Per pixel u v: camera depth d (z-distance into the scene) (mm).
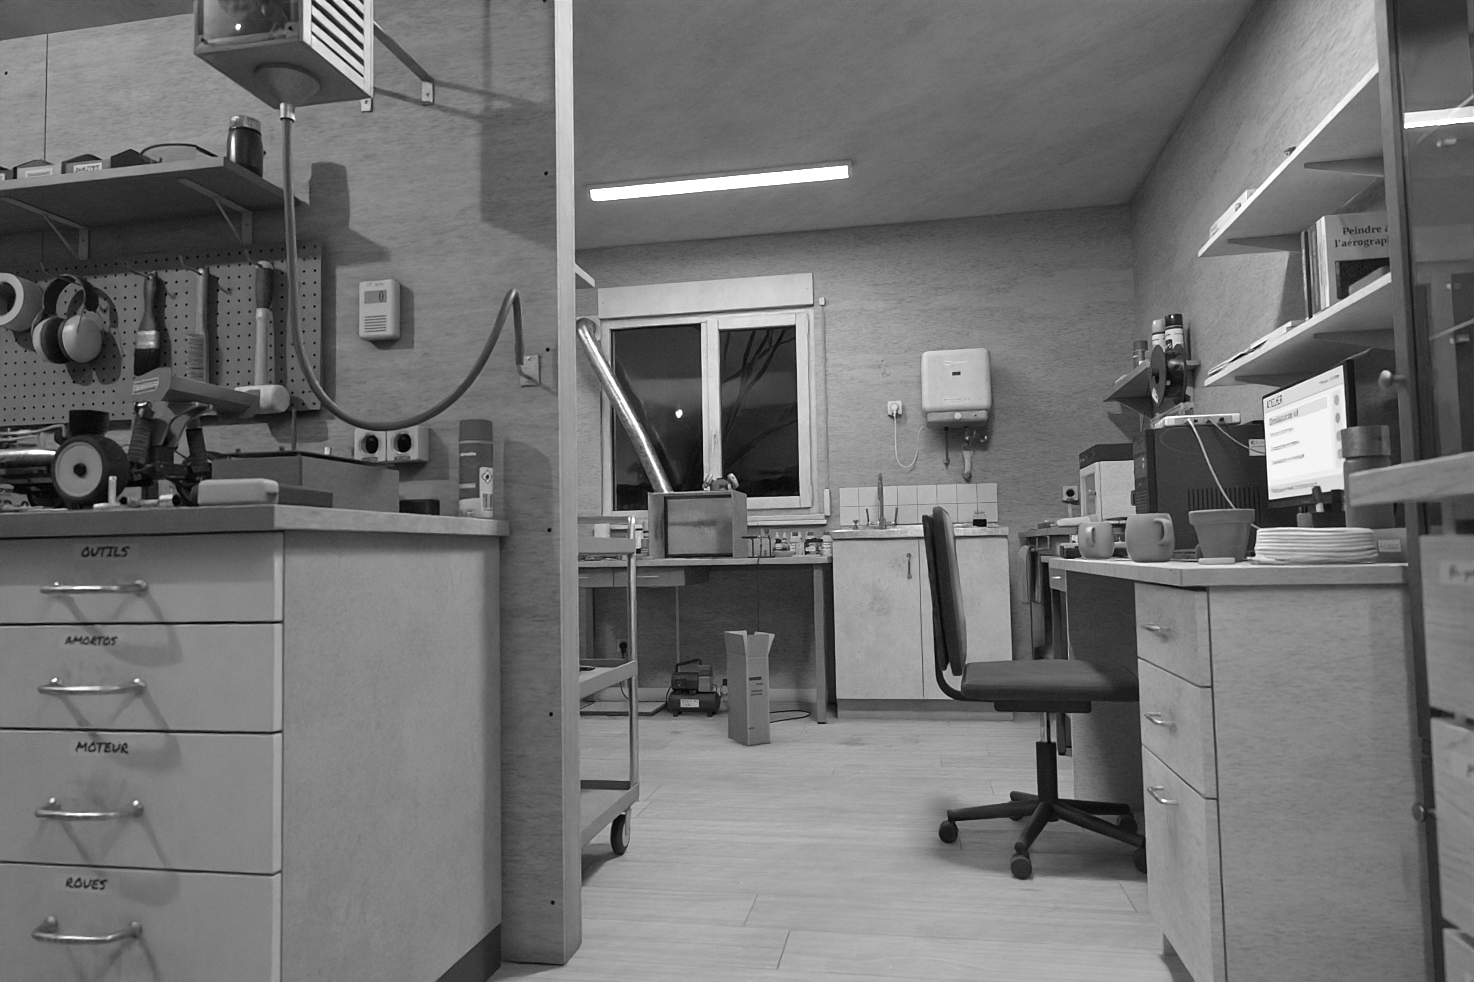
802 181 4232
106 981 1228
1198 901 1498
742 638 3872
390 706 1466
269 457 1421
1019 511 4787
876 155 4109
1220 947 1434
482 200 1930
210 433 2019
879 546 4382
